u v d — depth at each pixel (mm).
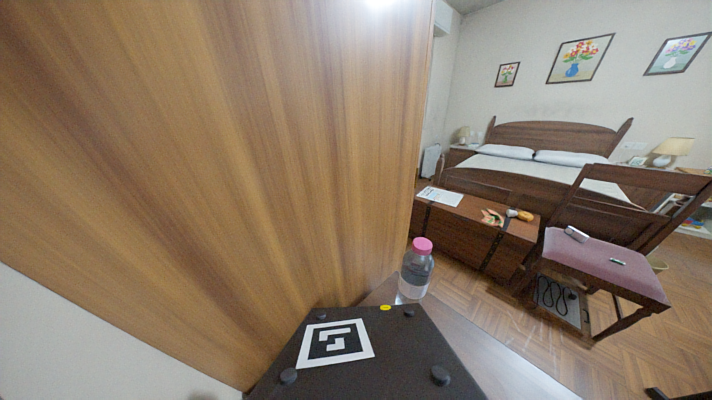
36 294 107
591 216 993
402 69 280
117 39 98
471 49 2418
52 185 101
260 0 136
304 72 183
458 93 2786
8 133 85
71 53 90
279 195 220
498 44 2185
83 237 118
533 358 817
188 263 174
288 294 295
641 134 1629
